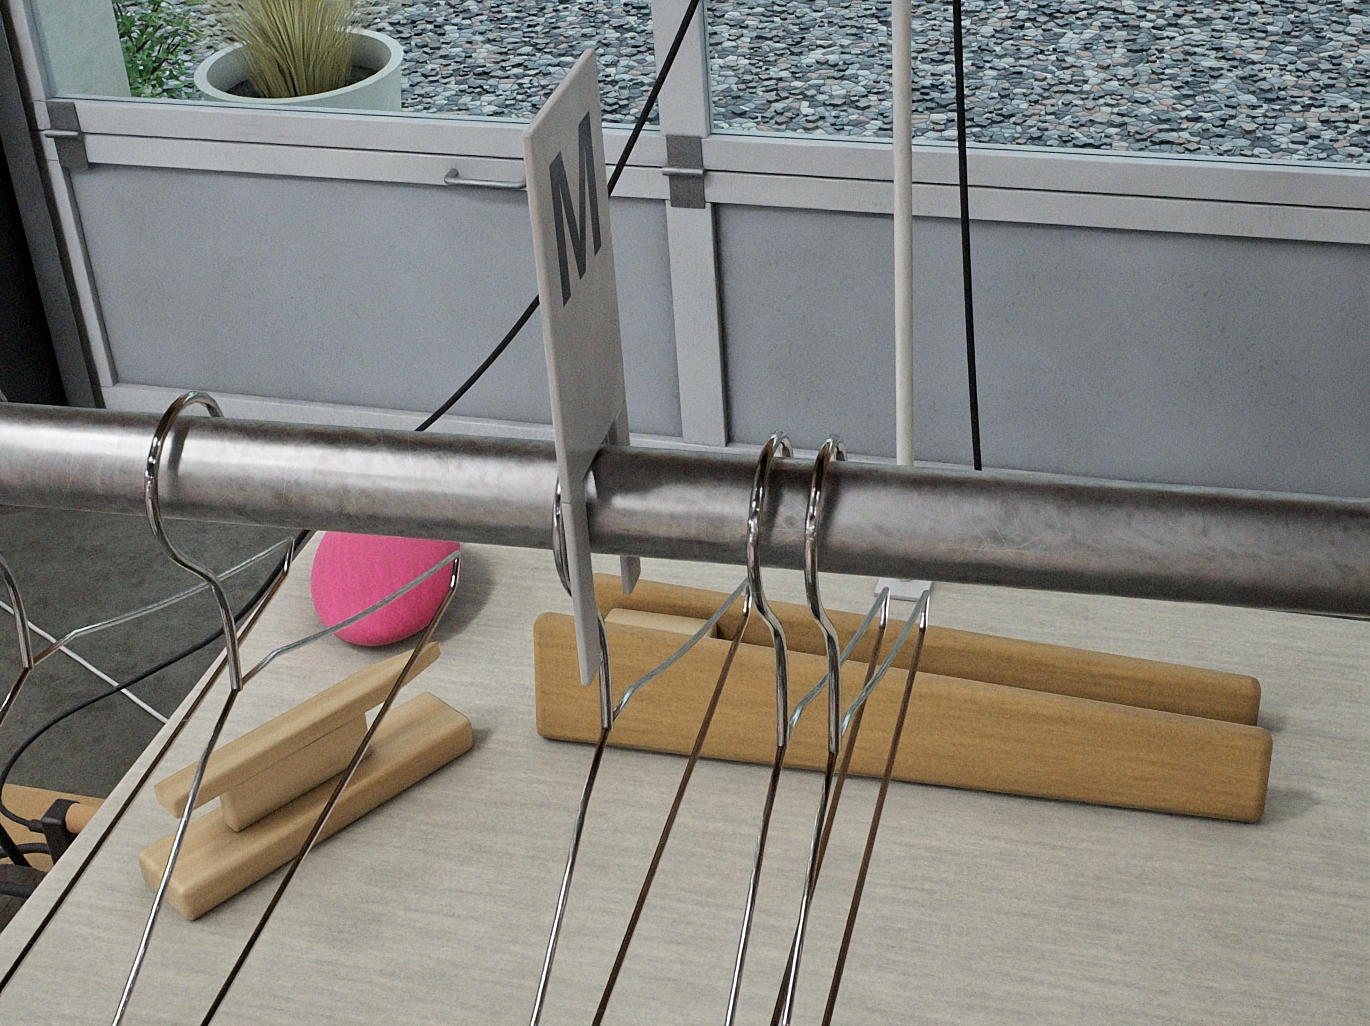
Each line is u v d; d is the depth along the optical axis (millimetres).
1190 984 1582
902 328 1892
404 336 3920
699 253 3619
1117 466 3622
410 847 1772
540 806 1805
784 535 591
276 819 1760
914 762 1777
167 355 4110
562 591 2075
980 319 3551
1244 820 1719
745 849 1742
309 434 631
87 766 3284
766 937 1654
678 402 3818
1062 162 3339
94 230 4001
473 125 3620
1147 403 3542
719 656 1788
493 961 1652
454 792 1828
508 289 3797
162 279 4015
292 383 4056
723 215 3589
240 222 3892
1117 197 3344
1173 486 577
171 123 3797
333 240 3852
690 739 1828
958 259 3504
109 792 3226
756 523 583
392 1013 1613
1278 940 1614
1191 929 1630
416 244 3804
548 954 622
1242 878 1673
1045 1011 1569
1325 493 3533
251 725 1928
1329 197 3242
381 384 3994
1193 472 3585
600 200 591
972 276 3513
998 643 1844
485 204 3717
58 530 3875
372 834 1789
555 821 1787
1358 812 1729
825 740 1792
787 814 1775
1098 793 1742
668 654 1798
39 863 2443
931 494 583
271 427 636
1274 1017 1549
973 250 3487
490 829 1784
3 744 3345
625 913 1688
